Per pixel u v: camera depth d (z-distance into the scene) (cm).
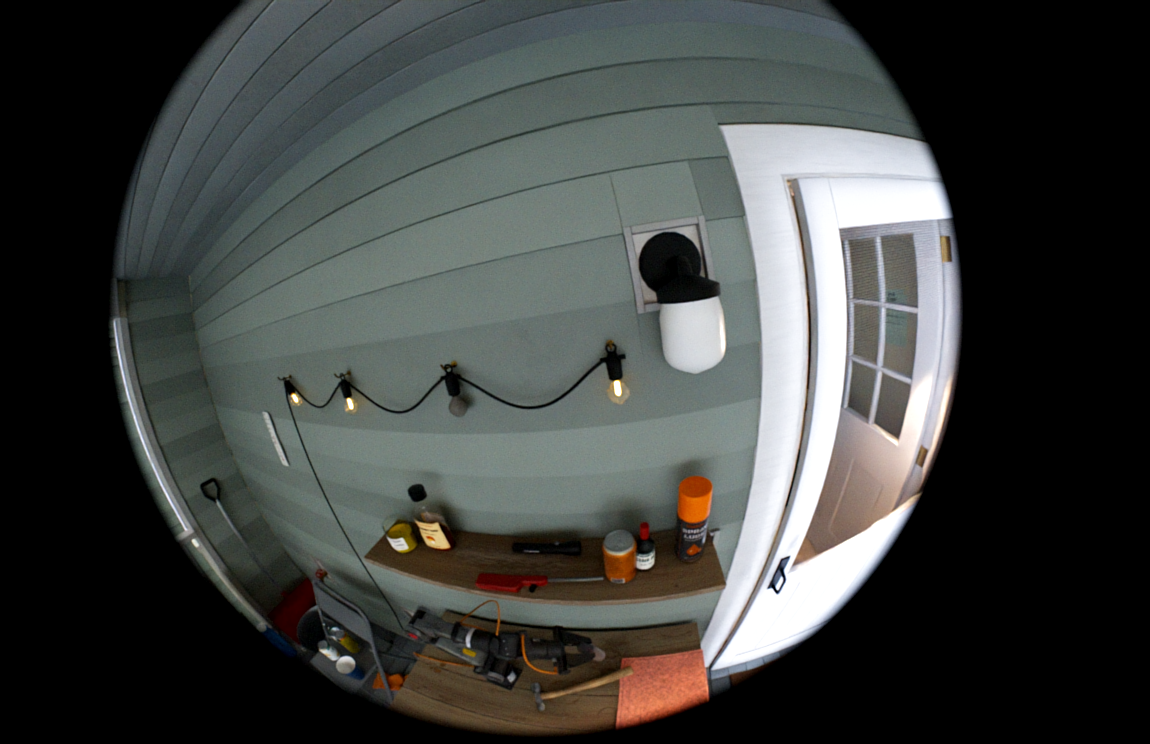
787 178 38.7
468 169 52.6
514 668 47.5
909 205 27.4
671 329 38.4
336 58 35.2
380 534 73.7
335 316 64.5
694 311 35.9
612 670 42.6
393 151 55.7
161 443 60.7
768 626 44.8
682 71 41.1
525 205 51.2
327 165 60.1
